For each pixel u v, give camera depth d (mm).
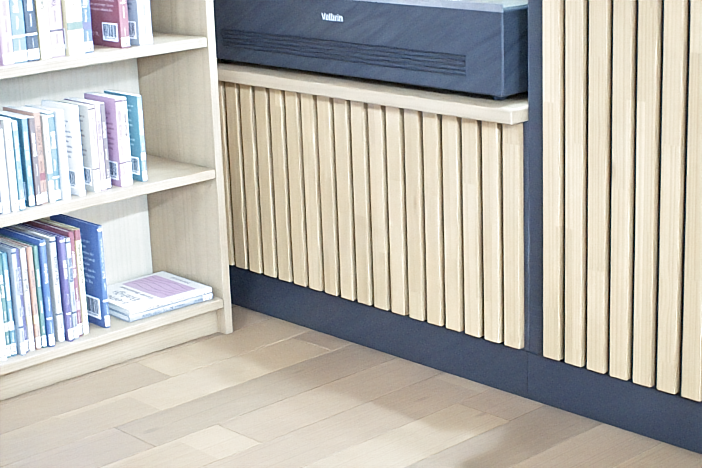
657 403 2836
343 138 3325
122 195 3282
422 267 3229
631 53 2700
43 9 3092
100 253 3307
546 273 2961
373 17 3183
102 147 3257
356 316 3438
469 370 3198
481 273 3109
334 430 2963
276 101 3471
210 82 3396
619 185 2780
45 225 3304
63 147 3178
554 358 2992
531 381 3069
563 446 2845
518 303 3035
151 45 3270
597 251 2852
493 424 2963
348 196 3354
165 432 2984
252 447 2895
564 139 2878
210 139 3441
